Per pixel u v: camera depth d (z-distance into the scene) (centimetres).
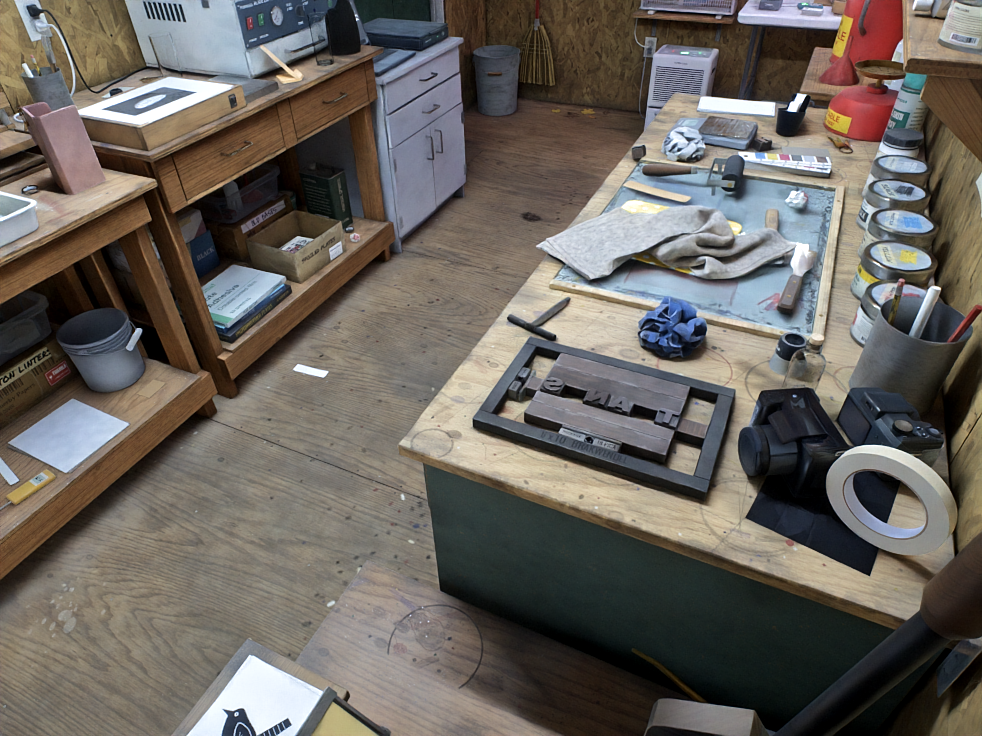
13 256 142.3
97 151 174.2
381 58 266.5
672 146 147.2
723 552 69.1
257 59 207.9
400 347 246.0
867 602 64.3
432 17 396.5
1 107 173.8
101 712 146.6
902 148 134.3
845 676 42.3
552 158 379.2
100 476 180.8
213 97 181.3
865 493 74.4
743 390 88.4
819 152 148.8
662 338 93.6
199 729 69.7
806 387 77.7
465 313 261.8
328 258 254.2
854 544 69.3
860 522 69.1
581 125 418.7
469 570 95.5
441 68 288.1
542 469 78.8
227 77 208.9
